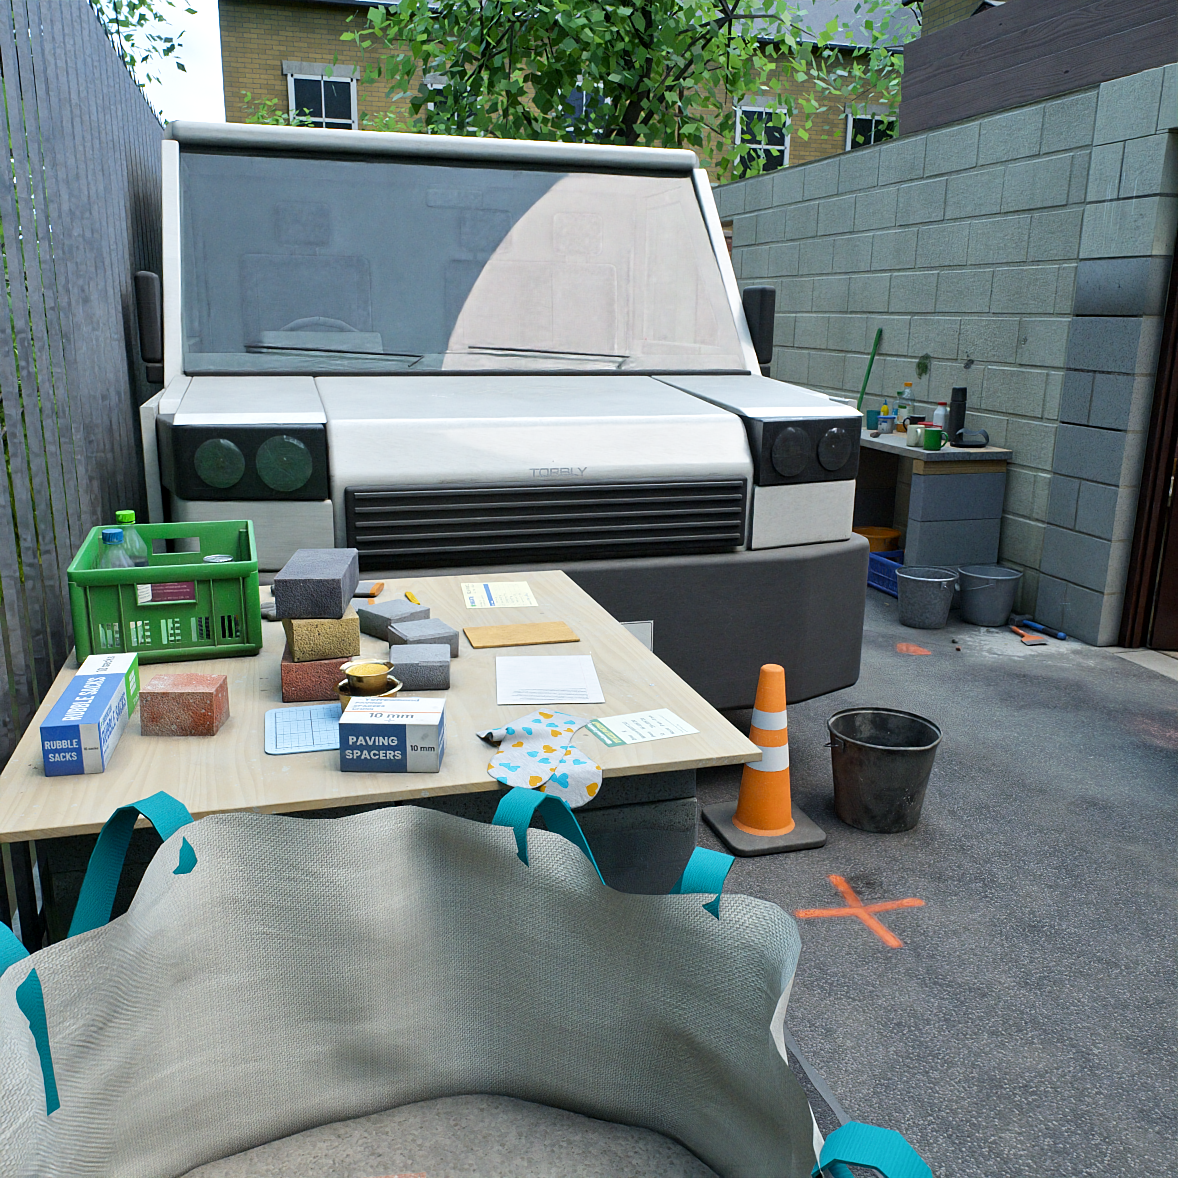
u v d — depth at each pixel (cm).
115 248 318.2
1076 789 318.4
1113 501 441.8
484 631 203.4
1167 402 428.7
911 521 501.0
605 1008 124.3
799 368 698.3
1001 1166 176.3
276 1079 125.0
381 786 138.2
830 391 661.2
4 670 166.8
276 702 167.0
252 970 121.8
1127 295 428.5
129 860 140.7
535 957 125.7
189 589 212.9
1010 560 506.9
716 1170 123.9
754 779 281.6
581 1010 125.5
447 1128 129.2
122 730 154.0
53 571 208.2
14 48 199.1
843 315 641.5
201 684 155.0
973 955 234.9
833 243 648.0
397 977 126.7
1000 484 501.7
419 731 140.7
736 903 113.7
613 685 176.8
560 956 124.3
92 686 152.4
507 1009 130.9
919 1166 80.4
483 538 267.6
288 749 148.6
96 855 118.1
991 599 479.3
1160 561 471.2
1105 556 447.8
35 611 191.1
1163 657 443.6
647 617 284.1
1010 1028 210.6
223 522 218.7
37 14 224.2
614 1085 128.5
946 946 238.1
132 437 332.1
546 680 178.1
